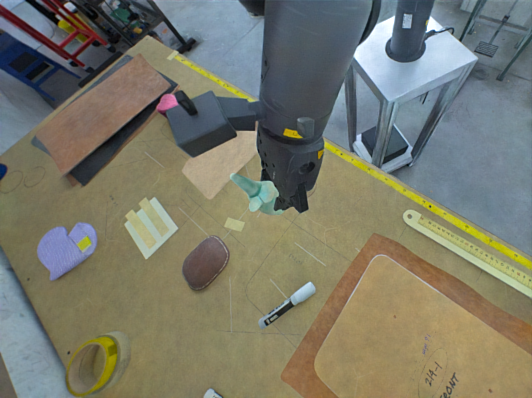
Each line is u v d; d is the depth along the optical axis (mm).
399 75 710
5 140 1179
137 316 526
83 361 484
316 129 227
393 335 444
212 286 530
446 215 522
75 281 579
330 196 576
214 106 190
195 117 186
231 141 681
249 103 209
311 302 490
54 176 723
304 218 563
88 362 492
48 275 595
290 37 153
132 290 551
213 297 520
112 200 659
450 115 1590
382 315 459
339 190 579
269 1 150
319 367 440
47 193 700
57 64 2146
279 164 265
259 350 469
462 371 410
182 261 562
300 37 151
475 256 475
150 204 634
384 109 730
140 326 517
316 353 452
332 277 503
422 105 1652
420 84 686
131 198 653
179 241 583
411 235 515
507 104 1565
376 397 412
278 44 161
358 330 455
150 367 483
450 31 1894
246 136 680
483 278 465
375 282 484
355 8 144
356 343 447
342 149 624
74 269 592
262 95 209
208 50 2216
